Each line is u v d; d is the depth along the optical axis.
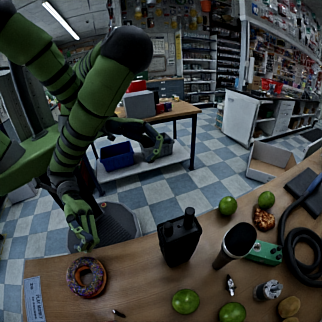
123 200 1.568
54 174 0.350
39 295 0.216
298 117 2.396
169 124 3.080
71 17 2.468
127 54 0.199
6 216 1.353
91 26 3.766
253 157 1.950
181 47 2.709
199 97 3.906
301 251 0.255
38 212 1.443
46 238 1.179
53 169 0.334
